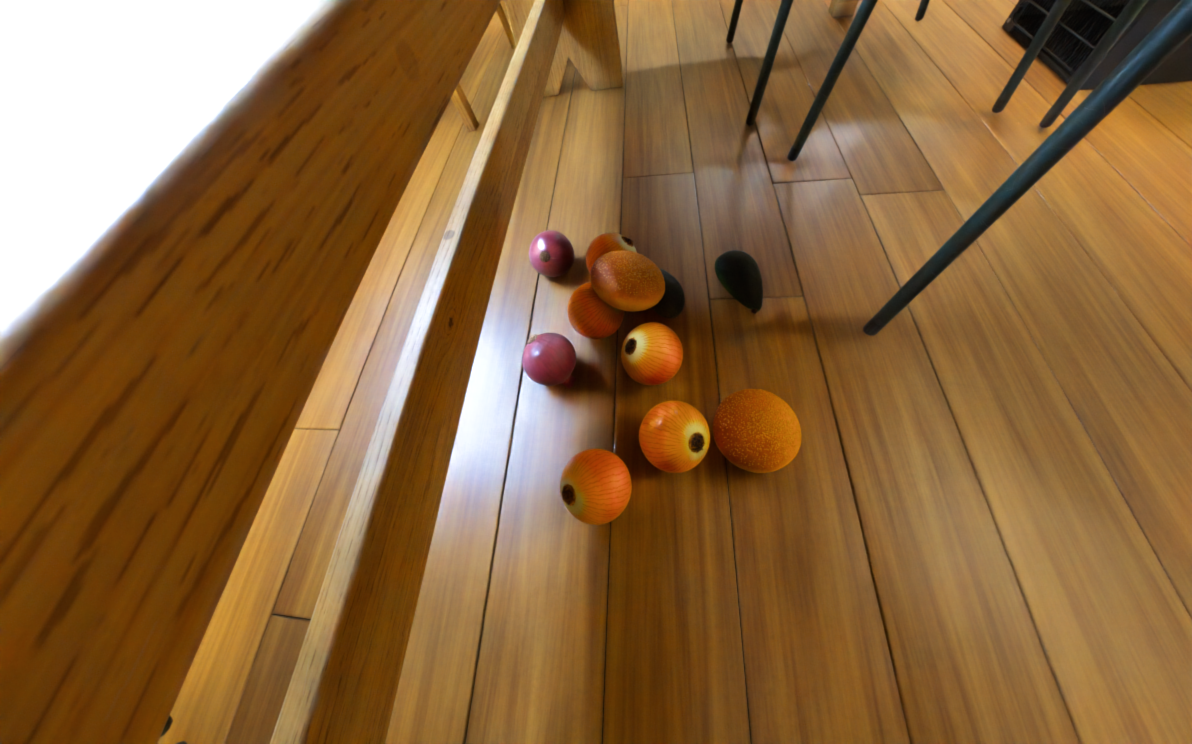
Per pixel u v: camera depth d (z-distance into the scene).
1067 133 0.258
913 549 0.372
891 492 0.400
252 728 0.375
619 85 0.888
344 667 0.204
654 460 0.401
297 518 0.482
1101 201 0.543
